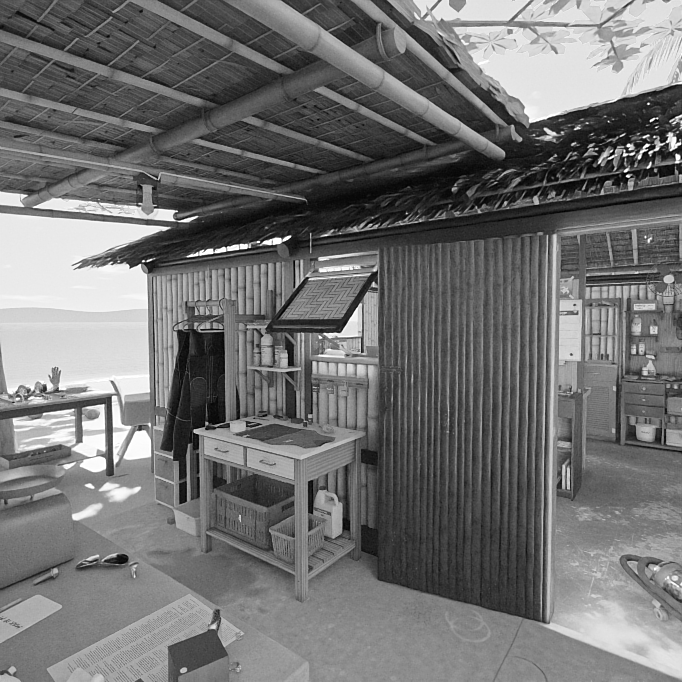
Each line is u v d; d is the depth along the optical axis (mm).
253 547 2622
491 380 2221
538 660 1938
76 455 4207
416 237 2545
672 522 3255
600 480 4113
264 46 1368
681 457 4792
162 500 3548
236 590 2450
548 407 2114
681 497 3713
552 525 2173
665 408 5325
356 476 2718
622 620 2195
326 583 2512
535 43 4149
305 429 2802
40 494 1216
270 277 3283
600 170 1659
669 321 5276
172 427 3132
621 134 2156
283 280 3202
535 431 2146
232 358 3062
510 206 5196
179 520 3158
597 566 2676
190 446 3359
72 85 1528
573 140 2574
